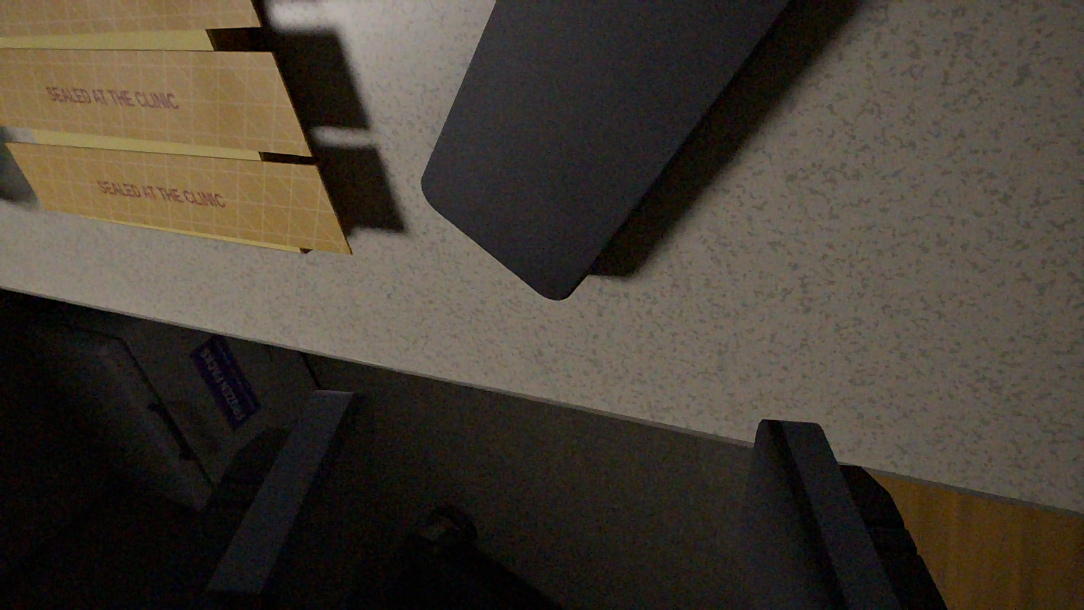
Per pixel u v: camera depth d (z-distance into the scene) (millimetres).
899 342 309
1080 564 550
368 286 459
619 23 268
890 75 257
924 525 599
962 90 249
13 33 453
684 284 345
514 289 400
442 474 2410
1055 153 246
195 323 589
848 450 351
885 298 301
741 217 312
